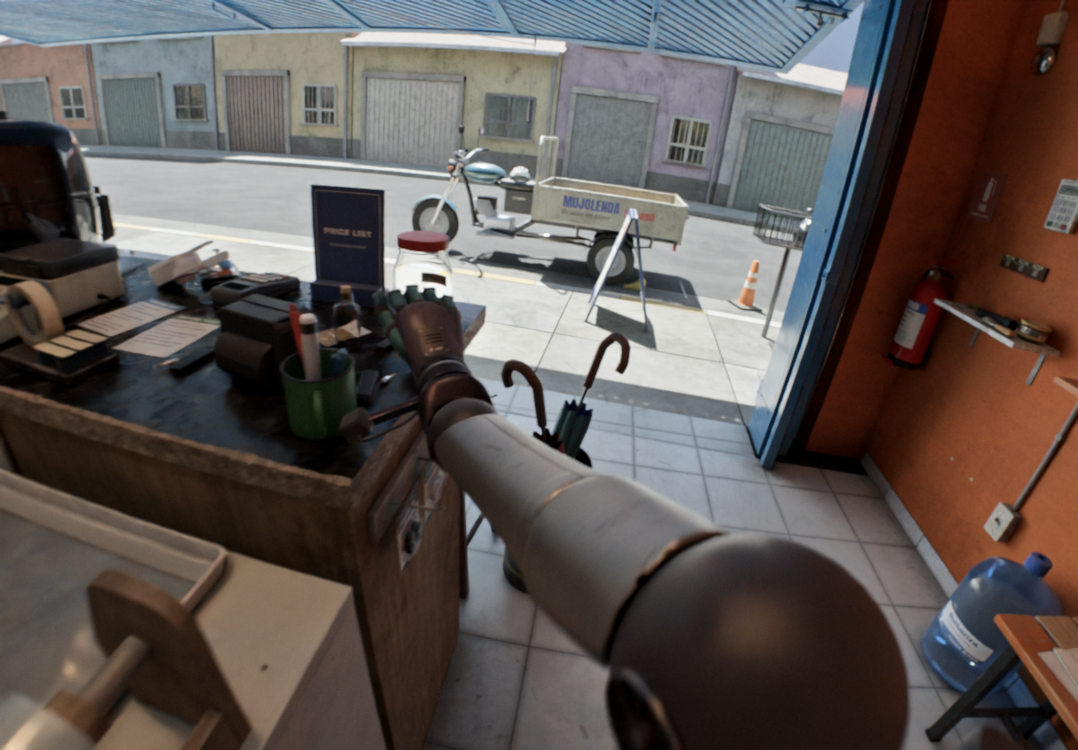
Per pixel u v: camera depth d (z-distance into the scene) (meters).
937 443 1.802
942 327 1.875
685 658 0.124
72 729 0.209
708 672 0.118
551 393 2.657
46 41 3.171
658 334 3.658
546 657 1.276
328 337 0.749
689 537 0.175
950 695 1.207
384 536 0.633
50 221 0.780
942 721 1.065
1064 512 1.179
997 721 1.127
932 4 1.641
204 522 0.571
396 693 0.759
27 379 0.520
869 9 1.652
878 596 1.557
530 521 0.239
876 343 2.126
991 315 1.462
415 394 0.631
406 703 0.829
